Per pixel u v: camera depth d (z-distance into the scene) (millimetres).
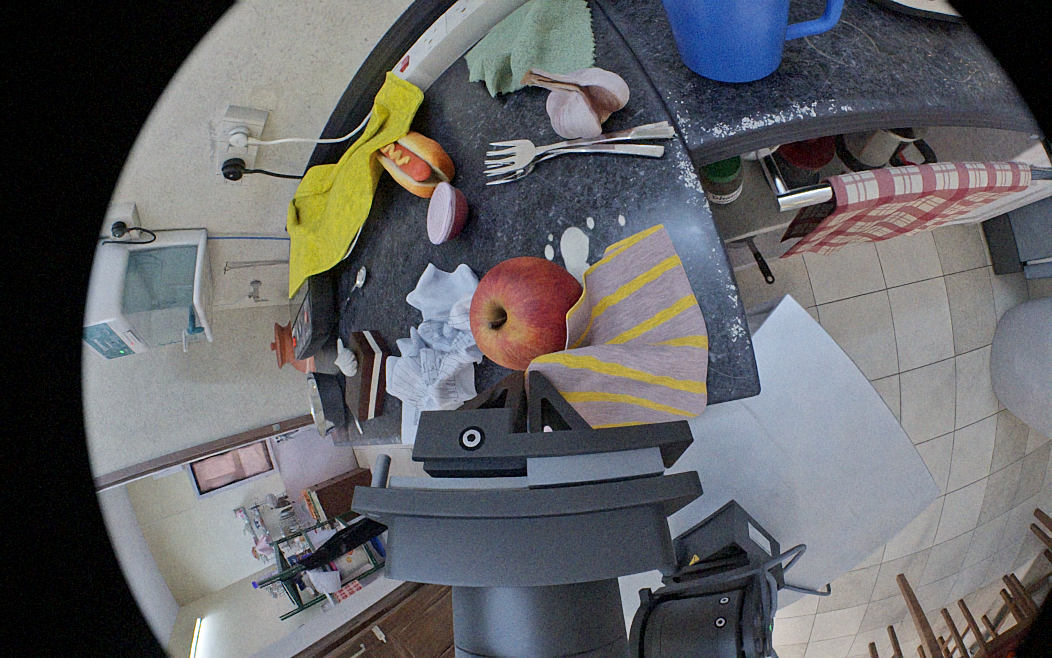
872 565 713
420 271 263
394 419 336
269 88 128
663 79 135
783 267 791
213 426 453
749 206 436
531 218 196
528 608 55
